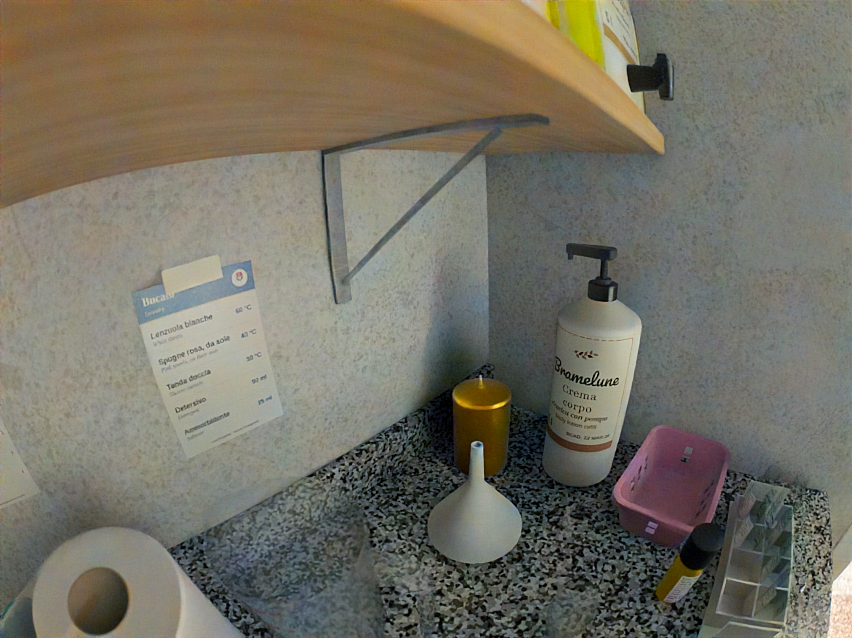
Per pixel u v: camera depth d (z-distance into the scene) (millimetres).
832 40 137
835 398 248
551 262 486
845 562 194
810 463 276
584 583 267
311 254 329
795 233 262
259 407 309
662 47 297
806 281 264
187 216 234
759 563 196
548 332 518
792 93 211
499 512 327
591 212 429
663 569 257
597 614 230
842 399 240
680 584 204
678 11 262
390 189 386
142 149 137
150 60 54
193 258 245
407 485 423
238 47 65
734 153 289
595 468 382
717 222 327
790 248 271
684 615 198
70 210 159
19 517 116
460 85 128
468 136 289
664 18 278
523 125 199
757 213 290
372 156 358
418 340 465
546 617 239
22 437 134
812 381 273
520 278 524
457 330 524
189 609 97
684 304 379
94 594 86
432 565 310
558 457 398
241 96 105
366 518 371
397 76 112
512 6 83
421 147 366
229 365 281
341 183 330
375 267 391
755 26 206
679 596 207
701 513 276
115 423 204
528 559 307
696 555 193
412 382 470
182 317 244
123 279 202
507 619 243
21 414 135
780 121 236
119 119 83
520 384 574
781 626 119
